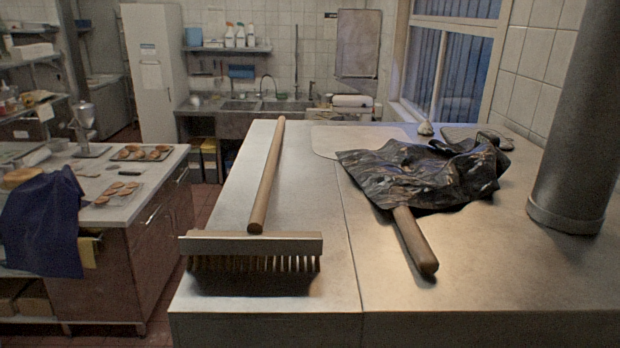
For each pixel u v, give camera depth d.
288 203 0.726
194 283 0.509
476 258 0.577
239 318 0.467
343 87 4.614
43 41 4.306
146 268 2.250
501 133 1.186
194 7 4.204
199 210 3.825
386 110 3.164
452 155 0.983
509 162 0.840
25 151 2.797
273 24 4.299
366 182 0.782
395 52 2.919
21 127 3.974
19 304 2.216
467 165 0.789
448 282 0.524
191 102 4.243
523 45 1.197
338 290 0.504
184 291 0.494
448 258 0.576
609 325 0.489
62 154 2.760
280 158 0.941
